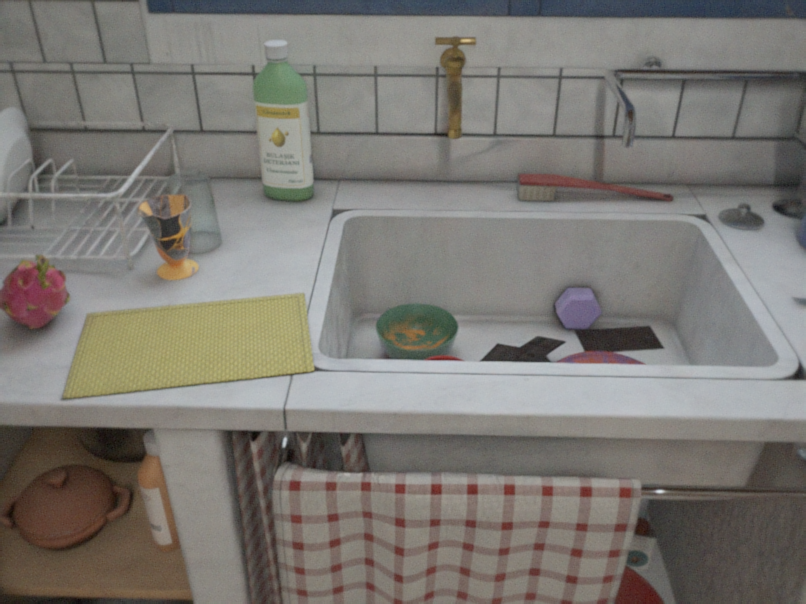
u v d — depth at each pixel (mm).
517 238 1250
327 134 1314
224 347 935
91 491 1196
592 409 845
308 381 885
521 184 1266
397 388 875
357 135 1311
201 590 1070
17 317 936
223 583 1060
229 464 969
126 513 1260
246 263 1108
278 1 1219
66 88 1288
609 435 852
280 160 1239
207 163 1341
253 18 1232
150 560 1183
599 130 1300
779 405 851
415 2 1214
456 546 893
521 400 858
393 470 998
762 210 1253
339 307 1148
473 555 892
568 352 1247
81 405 852
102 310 1007
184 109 1301
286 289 1050
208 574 1051
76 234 1138
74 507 1170
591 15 1217
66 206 1262
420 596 926
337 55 1253
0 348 937
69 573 1163
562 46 1235
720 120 1284
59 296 940
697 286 1202
